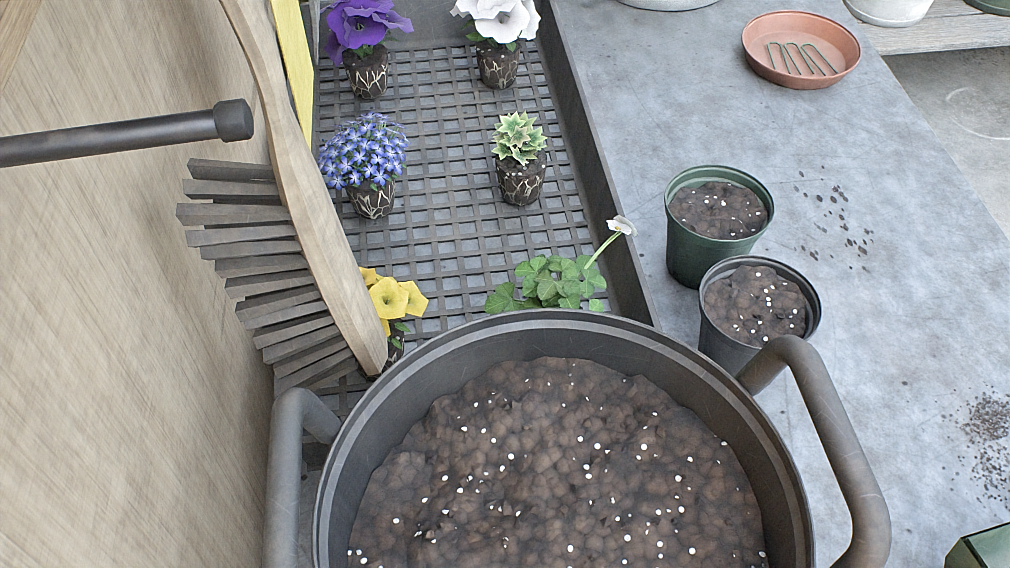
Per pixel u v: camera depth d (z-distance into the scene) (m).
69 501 0.318
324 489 0.426
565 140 0.842
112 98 0.402
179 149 0.503
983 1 2.047
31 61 0.322
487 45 0.866
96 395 0.351
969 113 2.277
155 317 0.432
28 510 0.287
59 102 0.343
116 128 0.188
